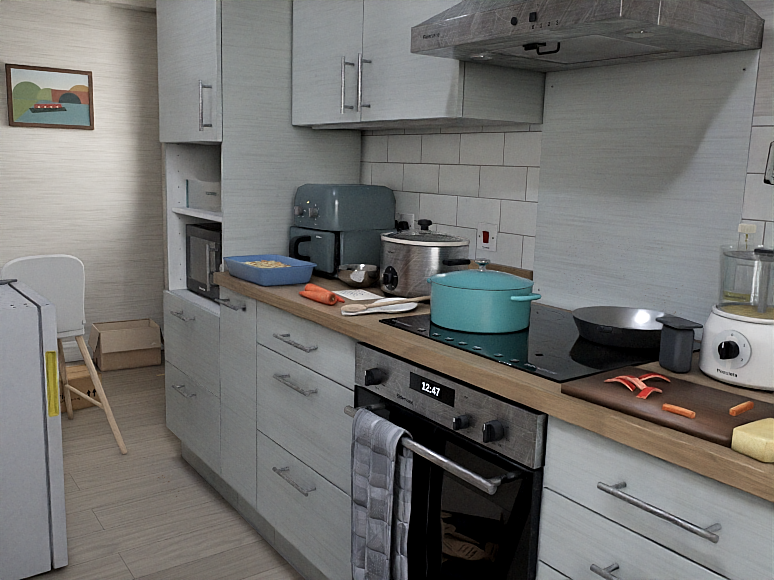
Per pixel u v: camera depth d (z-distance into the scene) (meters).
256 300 2.241
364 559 1.653
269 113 2.491
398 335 1.634
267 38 2.445
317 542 2.026
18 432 2.105
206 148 2.973
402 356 1.592
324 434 1.947
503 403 1.337
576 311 1.704
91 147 4.412
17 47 4.099
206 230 2.730
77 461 3.053
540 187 2.030
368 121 2.160
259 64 2.442
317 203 2.355
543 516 1.305
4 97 4.099
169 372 2.983
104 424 3.480
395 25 2.010
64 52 4.244
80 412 3.632
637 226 1.781
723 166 1.590
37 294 2.261
